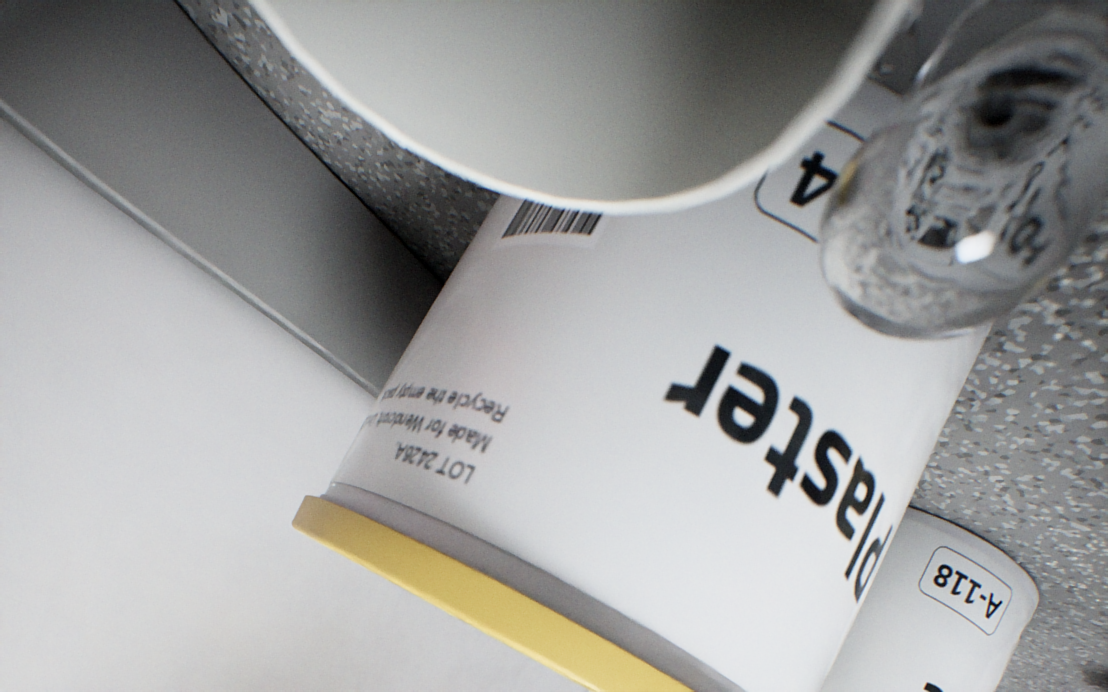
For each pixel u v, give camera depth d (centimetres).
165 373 22.4
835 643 13.6
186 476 24.8
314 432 27.6
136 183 18.0
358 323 25.3
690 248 10.8
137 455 23.1
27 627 23.1
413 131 6.4
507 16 6.1
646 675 11.0
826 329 10.7
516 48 6.2
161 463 23.9
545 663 11.1
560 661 11.0
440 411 12.7
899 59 9.8
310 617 31.9
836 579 12.4
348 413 28.2
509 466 11.6
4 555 21.4
